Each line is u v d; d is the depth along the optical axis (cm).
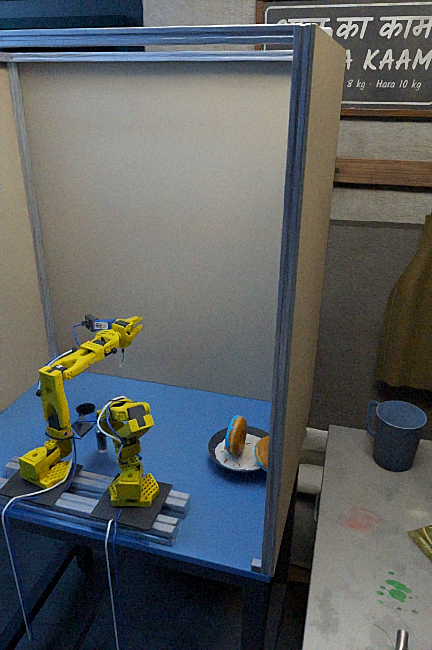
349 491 130.8
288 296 75.8
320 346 202.9
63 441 118.7
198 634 184.6
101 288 156.2
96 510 109.8
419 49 153.4
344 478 135.0
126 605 194.7
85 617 190.2
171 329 155.1
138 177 138.4
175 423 145.5
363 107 163.6
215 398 157.1
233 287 143.7
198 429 143.1
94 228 148.4
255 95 121.8
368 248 182.4
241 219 135.1
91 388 161.8
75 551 193.6
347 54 158.8
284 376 81.5
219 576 106.3
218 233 138.5
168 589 200.9
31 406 152.7
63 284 159.5
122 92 130.3
